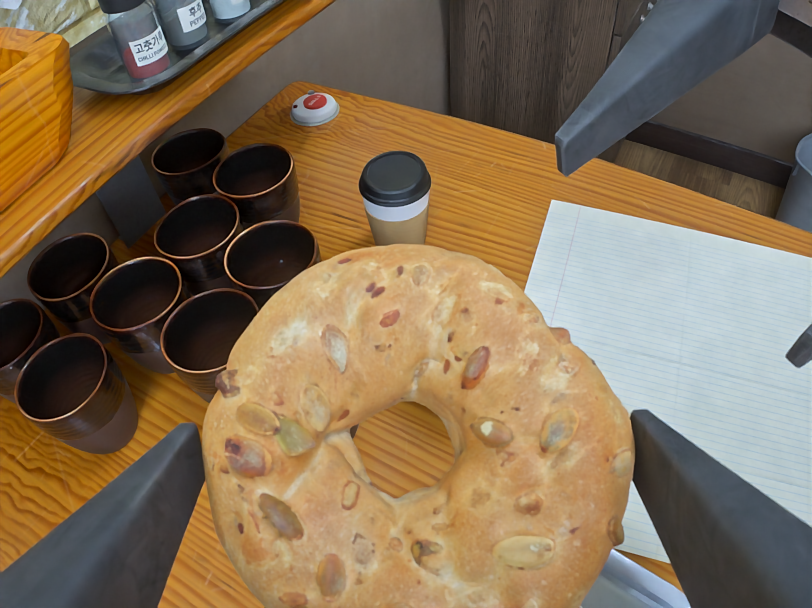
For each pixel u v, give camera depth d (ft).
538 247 1.970
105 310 1.595
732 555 0.251
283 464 0.347
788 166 5.337
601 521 0.327
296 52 2.859
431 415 1.615
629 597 1.217
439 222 2.075
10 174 1.229
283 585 0.328
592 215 2.050
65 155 1.385
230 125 2.641
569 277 1.882
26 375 1.425
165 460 0.334
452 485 0.361
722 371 1.631
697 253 1.913
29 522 1.468
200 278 1.696
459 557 0.330
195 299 1.533
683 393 1.598
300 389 0.363
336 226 2.094
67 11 1.724
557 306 1.814
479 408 0.364
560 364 0.362
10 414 1.685
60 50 1.221
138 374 1.754
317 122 2.492
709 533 0.273
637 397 1.602
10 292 1.915
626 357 1.684
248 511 0.338
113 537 0.264
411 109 2.518
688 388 1.607
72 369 1.547
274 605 0.332
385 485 1.498
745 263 1.874
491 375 0.363
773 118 5.119
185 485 0.354
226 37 1.550
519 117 4.392
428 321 0.382
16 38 1.263
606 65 3.740
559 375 0.358
